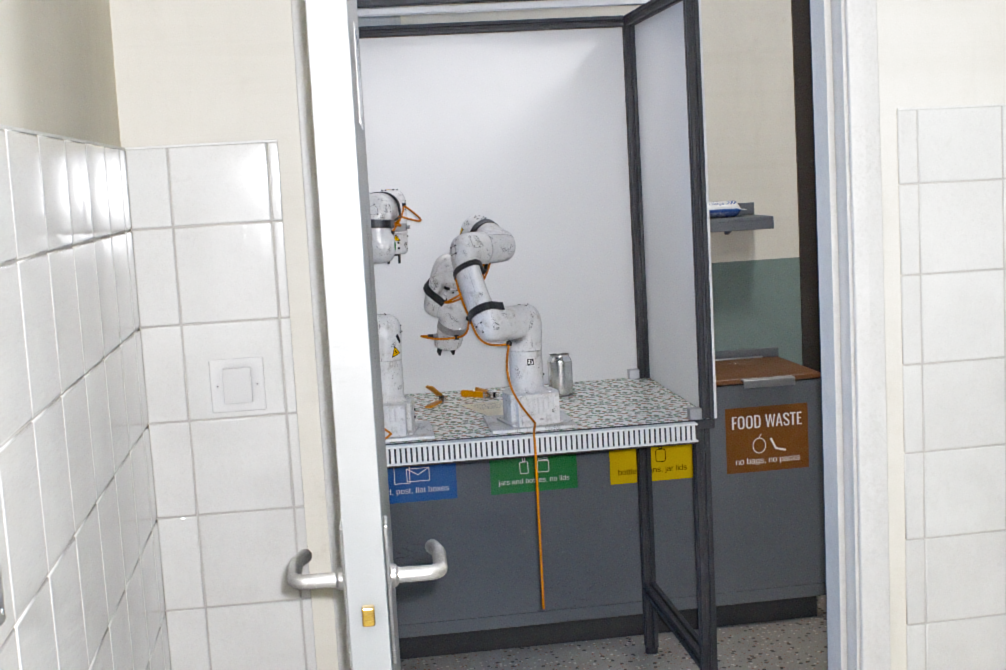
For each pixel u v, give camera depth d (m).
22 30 1.393
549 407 3.232
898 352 2.295
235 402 2.136
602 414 3.374
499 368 3.880
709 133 4.393
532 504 4.019
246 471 2.157
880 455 2.295
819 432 4.119
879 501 2.304
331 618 2.210
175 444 2.137
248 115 2.103
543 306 3.875
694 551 4.106
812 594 4.175
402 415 3.177
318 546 2.194
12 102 1.323
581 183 3.849
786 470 4.118
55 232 1.466
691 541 4.101
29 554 1.229
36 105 1.442
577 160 3.841
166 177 2.090
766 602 4.199
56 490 1.373
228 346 2.131
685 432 3.207
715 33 4.360
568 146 3.833
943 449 2.321
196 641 2.176
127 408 1.912
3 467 1.155
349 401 1.335
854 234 2.250
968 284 2.292
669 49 3.421
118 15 2.060
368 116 3.757
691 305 3.384
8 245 1.235
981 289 2.297
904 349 2.289
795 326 4.506
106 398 1.734
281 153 2.117
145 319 2.109
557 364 3.648
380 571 1.357
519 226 3.842
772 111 4.415
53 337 1.417
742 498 4.108
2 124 1.273
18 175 1.298
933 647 2.358
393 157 3.778
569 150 3.835
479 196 3.819
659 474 4.063
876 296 2.263
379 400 1.786
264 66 2.099
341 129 1.304
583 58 3.810
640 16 3.580
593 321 3.898
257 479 2.161
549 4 3.499
